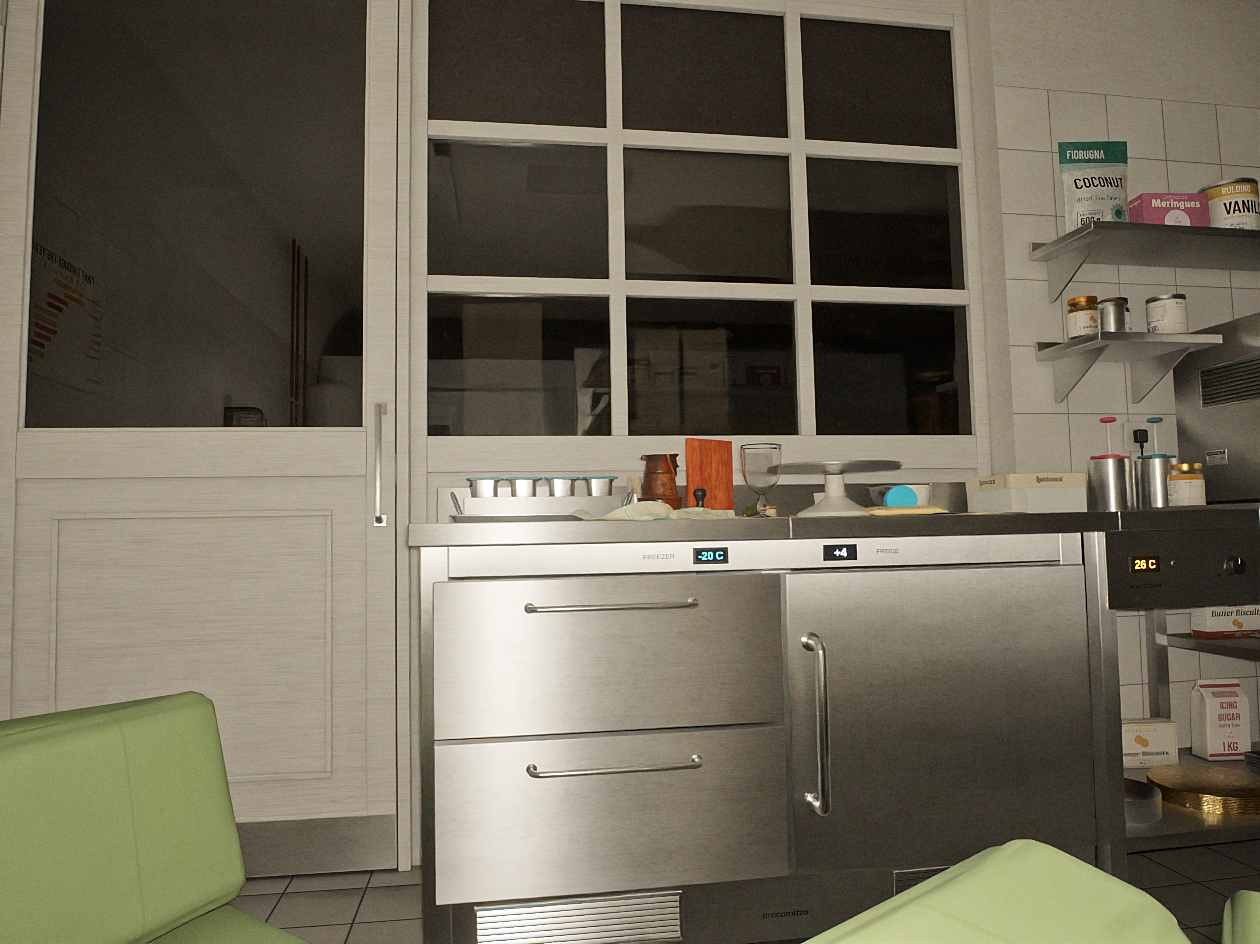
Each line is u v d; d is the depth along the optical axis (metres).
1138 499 2.364
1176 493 2.232
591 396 7.293
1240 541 1.767
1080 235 2.280
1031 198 2.522
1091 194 2.357
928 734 1.621
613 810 1.521
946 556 1.695
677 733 1.549
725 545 1.628
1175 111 2.624
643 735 1.539
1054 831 1.647
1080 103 2.572
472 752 1.492
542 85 2.473
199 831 0.925
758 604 1.588
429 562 1.542
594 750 1.524
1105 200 2.353
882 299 2.561
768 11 2.580
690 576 1.573
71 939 0.766
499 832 1.489
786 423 12.117
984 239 2.599
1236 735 2.271
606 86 2.482
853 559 1.662
